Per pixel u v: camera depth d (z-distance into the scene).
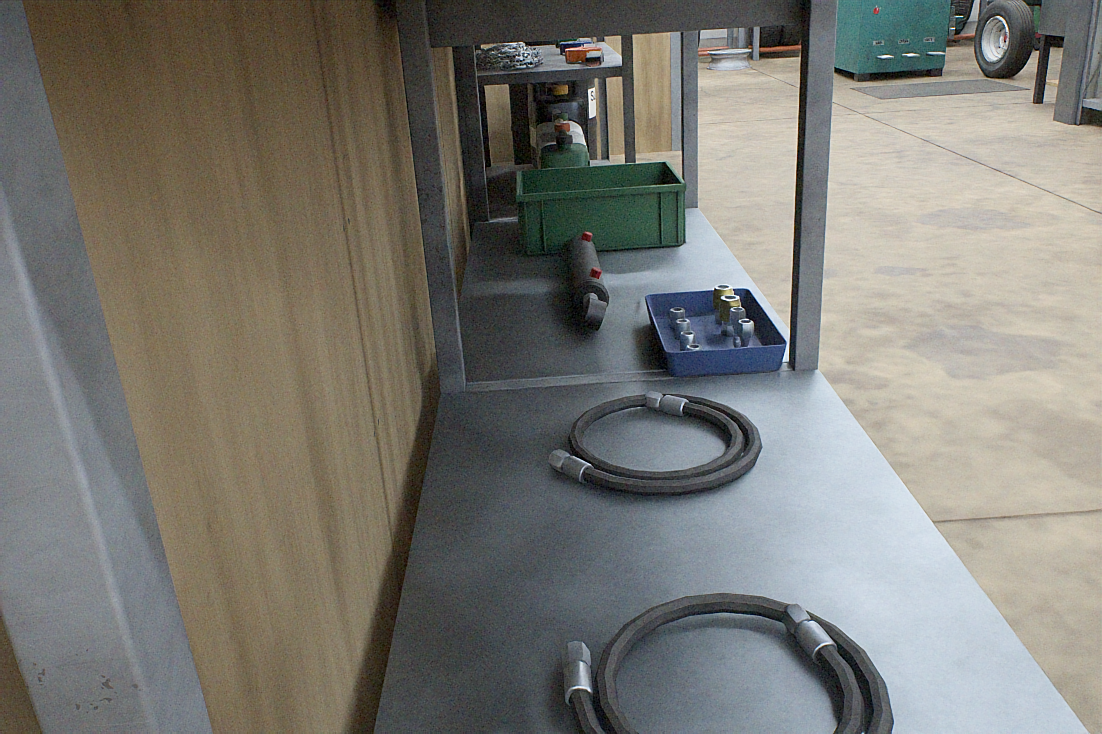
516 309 1.897
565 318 1.830
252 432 0.666
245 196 0.686
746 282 1.968
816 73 1.355
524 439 1.365
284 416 0.748
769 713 0.841
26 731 0.367
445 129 2.263
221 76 0.651
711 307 1.788
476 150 2.517
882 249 2.777
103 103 0.469
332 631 0.855
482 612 0.999
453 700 0.880
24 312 0.261
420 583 1.054
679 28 1.363
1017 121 4.624
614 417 1.414
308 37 0.916
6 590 0.296
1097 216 2.966
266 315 0.718
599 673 0.870
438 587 1.045
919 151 4.085
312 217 0.884
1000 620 0.938
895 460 1.624
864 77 6.404
